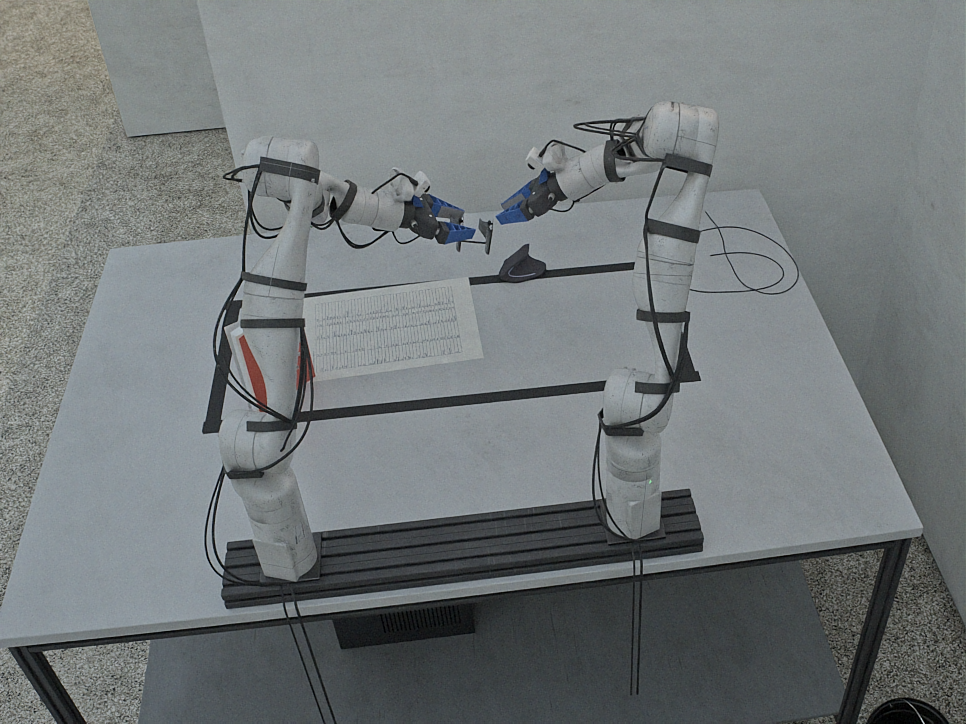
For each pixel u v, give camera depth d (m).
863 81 2.809
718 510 2.006
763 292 2.495
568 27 2.589
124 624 1.803
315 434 2.150
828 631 2.906
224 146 4.831
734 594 2.712
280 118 2.624
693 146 1.633
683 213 1.656
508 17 2.549
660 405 1.686
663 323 1.675
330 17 2.478
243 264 1.628
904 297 3.121
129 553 1.918
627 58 2.666
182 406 2.208
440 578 1.866
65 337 3.821
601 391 2.248
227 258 2.598
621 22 2.601
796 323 2.416
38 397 3.582
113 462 2.087
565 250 2.622
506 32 2.573
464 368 2.300
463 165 2.793
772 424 2.176
